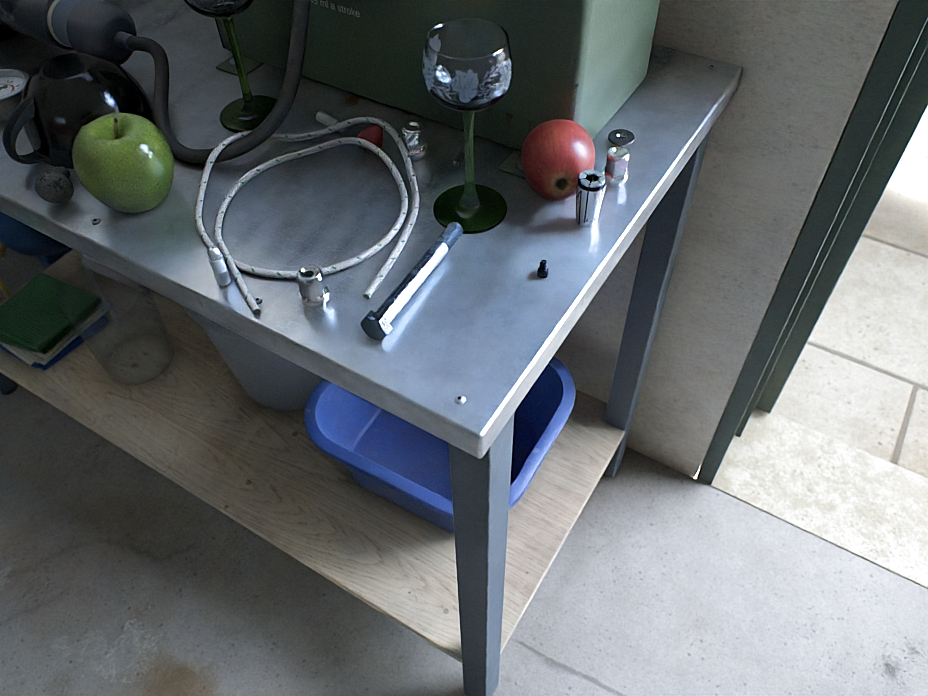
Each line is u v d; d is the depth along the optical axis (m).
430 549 1.137
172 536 1.339
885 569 1.281
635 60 0.742
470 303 0.597
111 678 1.184
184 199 0.686
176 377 1.357
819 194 0.890
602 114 0.719
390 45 0.715
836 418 1.482
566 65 0.628
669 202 0.906
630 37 0.701
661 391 1.283
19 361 1.386
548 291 0.604
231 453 1.251
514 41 0.639
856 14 0.742
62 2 0.778
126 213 0.674
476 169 0.708
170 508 1.374
